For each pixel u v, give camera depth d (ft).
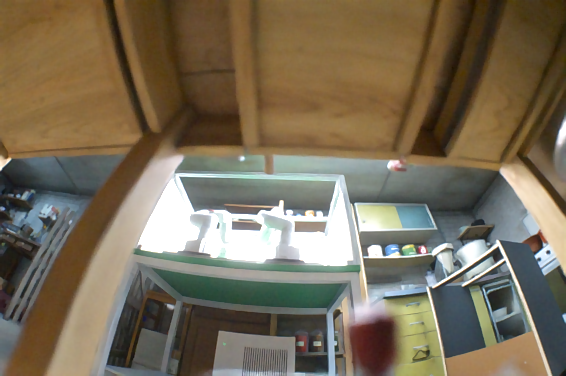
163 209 4.126
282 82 0.951
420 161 1.150
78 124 1.088
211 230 3.647
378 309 0.319
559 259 0.646
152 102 0.972
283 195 8.487
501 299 4.583
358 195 8.339
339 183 4.232
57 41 0.694
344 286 3.137
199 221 3.754
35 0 0.503
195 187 8.395
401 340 0.279
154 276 3.432
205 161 7.429
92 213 0.680
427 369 3.220
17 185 9.353
